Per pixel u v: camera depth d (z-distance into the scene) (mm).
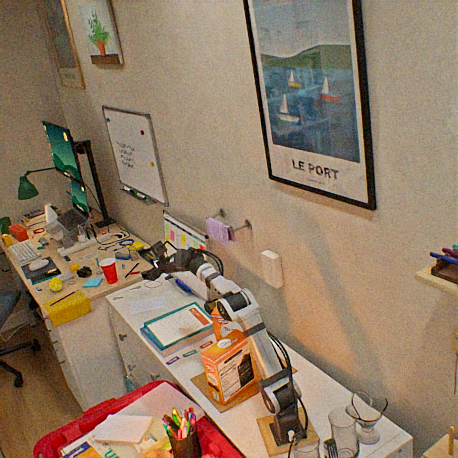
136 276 2577
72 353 2489
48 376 3168
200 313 2081
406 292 1373
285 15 1387
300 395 1444
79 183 2907
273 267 1845
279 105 1547
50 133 3097
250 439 1501
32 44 3383
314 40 1329
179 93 2070
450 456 1310
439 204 1186
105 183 3311
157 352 1966
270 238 1861
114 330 2583
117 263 2746
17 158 3513
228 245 1972
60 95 3534
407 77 1142
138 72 2332
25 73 3406
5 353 3277
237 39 1626
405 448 1405
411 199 1253
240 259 2107
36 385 3101
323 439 1457
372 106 1258
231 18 1614
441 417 1411
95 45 2611
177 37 1935
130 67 2388
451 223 1175
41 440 1592
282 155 1621
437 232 1218
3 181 3500
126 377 2520
